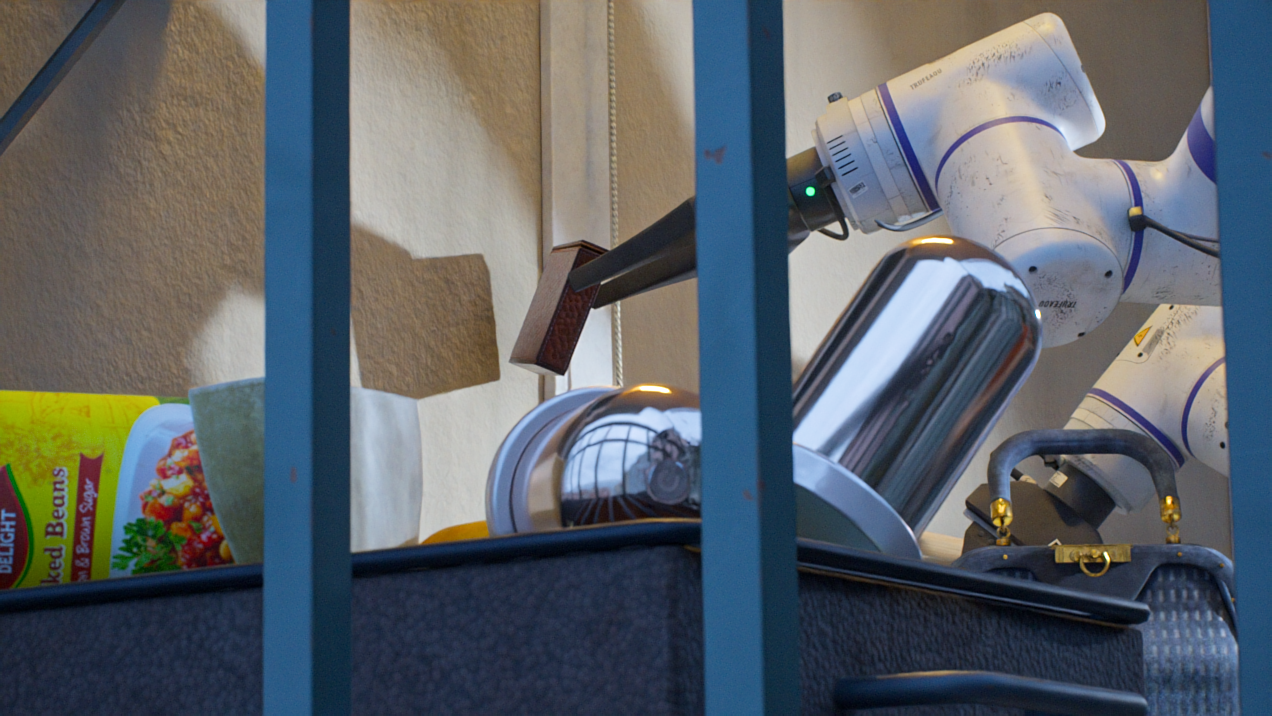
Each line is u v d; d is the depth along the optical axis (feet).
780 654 2.126
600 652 2.586
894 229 8.119
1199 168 7.724
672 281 8.338
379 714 2.697
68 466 3.295
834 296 10.065
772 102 2.192
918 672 2.854
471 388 8.502
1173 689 8.798
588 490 2.970
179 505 3.320
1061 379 11.258
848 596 2.771
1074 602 3.074
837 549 2.732
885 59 10.486
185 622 2.825
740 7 2.184
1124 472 9.277
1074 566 8.902
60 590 2.897
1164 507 8.997
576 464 2.981
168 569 3.324
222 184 7.785
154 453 3.331
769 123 2.186
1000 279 3.231
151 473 3.320
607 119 9.078
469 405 8.487
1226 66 1.985
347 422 2.372
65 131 7.366
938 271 3.225
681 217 8.049
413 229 8.373
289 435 2.349
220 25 7.841
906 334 3.196
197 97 7.745
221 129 7.803
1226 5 1.990
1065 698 2.793
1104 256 7.615
